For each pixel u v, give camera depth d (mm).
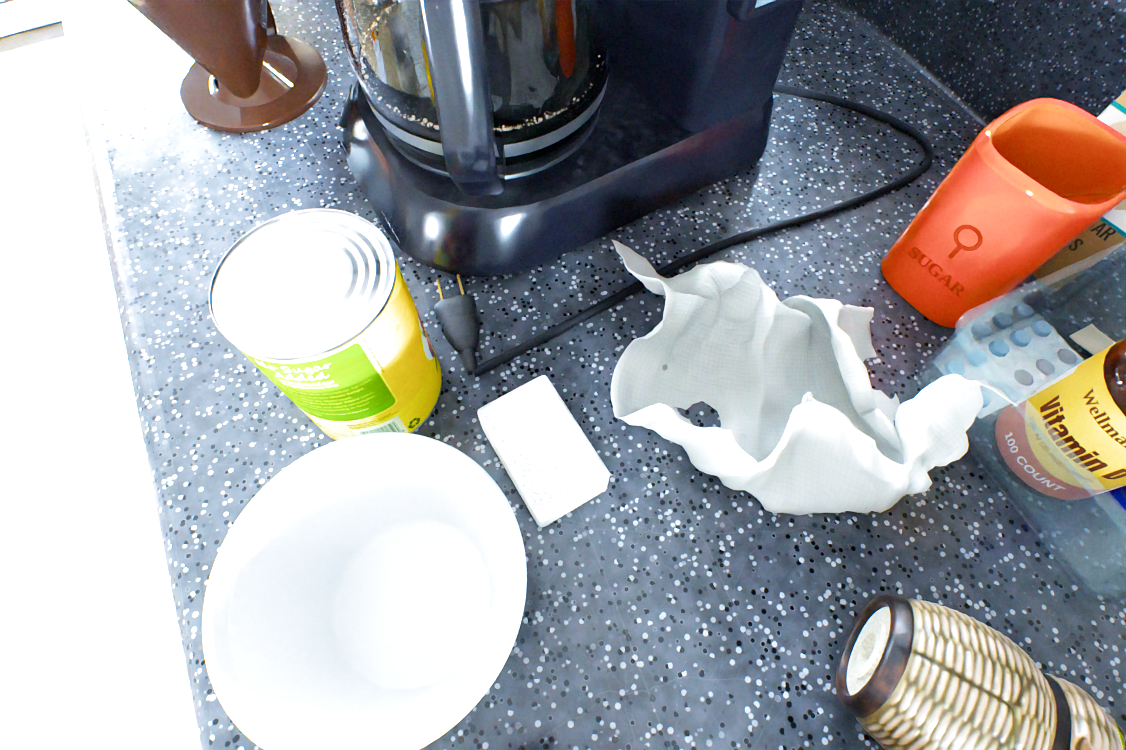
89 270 1471
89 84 436
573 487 275
